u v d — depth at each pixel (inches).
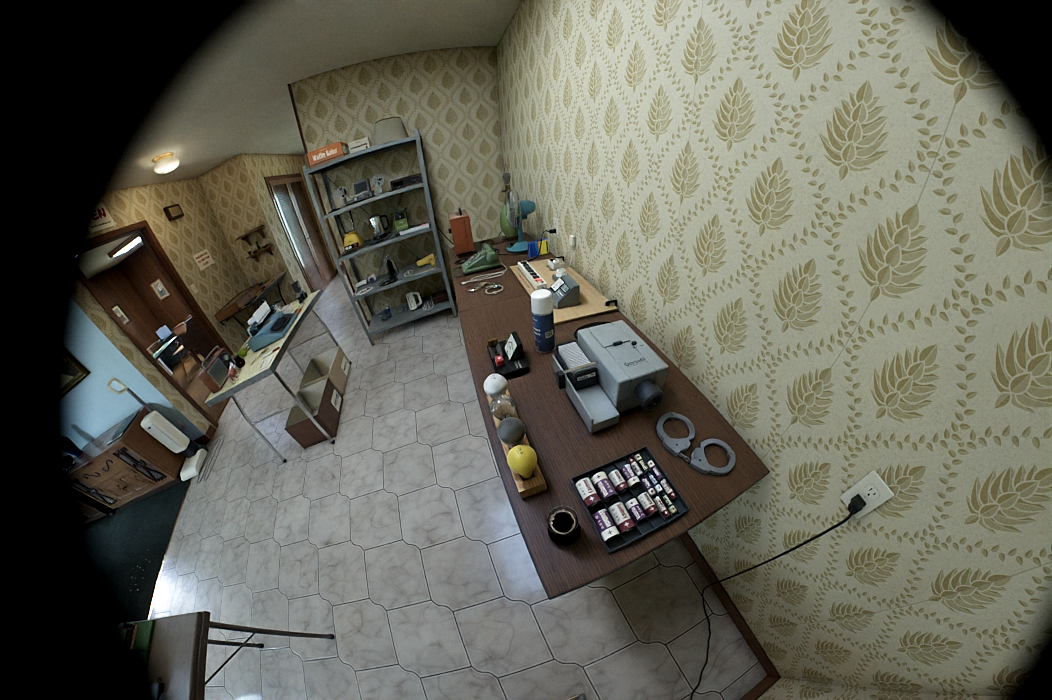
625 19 15.34
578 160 38.30
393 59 37.34
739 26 8.85
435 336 90.66
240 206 59.42
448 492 53.50
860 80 5.88
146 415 28.45
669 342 36.03
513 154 66.25
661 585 42.29
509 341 34.63
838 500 18.01
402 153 60.87
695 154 20.03
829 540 19.13
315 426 55.32
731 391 28.36
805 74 8.17
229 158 42.70
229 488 43.86
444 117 58.50
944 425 9.11
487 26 34.53
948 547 8.51
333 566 38.76
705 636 35.31
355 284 82.58
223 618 22.53
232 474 47.01
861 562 15.66
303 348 90.64
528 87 41.60
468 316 42.95
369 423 64.49
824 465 19.11
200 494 39.57
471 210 86.87
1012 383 4.94
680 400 31.20
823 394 18.05
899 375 11.70
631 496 23.50
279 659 22.61
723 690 28.25
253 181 57.68
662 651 34.26
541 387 32.24
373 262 81.33
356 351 86.65
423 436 62.67
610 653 34.46
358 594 36.31
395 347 87.16
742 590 33.62
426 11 22.97
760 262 19.72
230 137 31.16
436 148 65.09
